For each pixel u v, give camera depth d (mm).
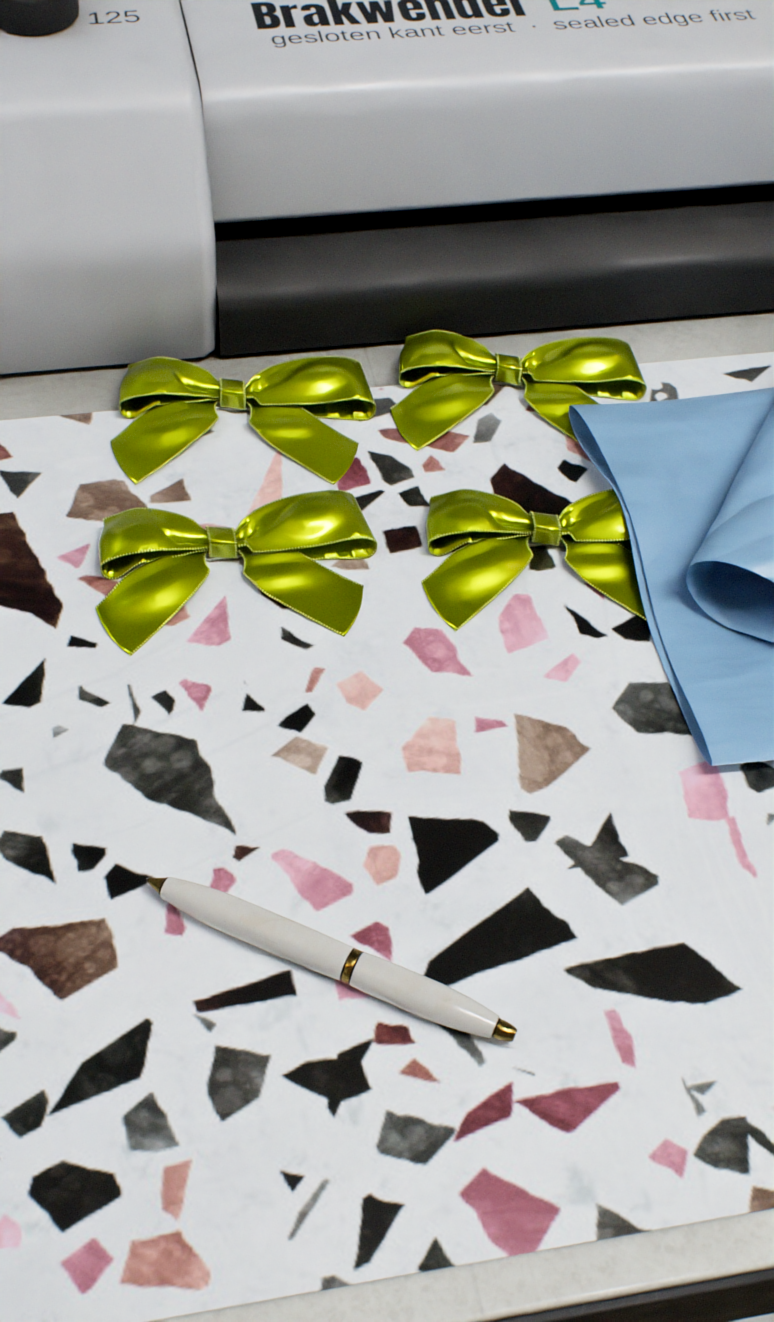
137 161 521
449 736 474
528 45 549
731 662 494
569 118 552
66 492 527
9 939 424
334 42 544
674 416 552
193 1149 392
